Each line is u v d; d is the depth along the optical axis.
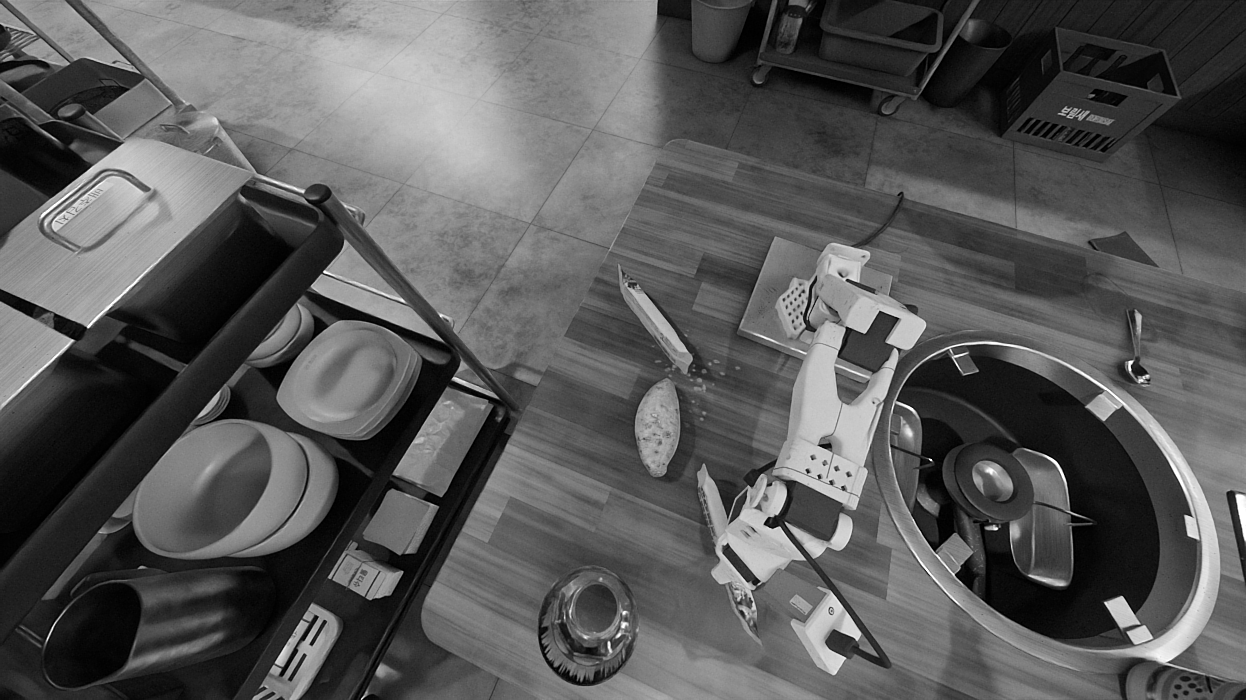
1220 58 1.583
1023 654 0.388
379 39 2.111
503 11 2.229
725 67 2.003
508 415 1.020
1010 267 0.590
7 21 2.220
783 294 0.528
